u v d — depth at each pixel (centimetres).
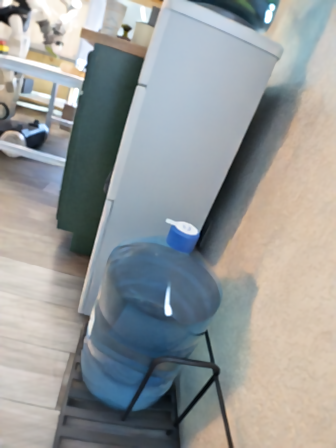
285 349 40.9
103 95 91.0
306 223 44.7
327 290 36.4
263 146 67.9
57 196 164.0
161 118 61.0
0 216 124.7
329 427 28.4
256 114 77.5
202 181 68.9
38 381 66.5
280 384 39.3
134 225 74.1
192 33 52.8
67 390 62.7
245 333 53.0
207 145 64.6
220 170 67.8
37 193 158.3
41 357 72.9
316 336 35.8
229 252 70.4
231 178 83.3
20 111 346.5
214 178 68.7
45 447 53.3
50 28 160.1
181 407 70.7
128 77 88.6
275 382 40.5
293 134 55.6
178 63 55.6
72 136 99.7
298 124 54.5
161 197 70.5
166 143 63.9
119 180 67.7
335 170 40.9
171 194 70.2
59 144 265.5
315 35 54.7
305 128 51.7
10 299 86.2
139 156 65.0
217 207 88.1
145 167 66.4
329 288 36.1
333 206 39.6
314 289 38.9
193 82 57.6
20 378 65.3
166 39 53.2
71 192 107.6
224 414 45.4
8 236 114.1
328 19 50.3
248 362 49.1
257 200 63.6
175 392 77.9
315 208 43.5
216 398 55.6
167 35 52.8
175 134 62.9
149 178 67.8
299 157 51.5
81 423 61.2
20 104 392.0
